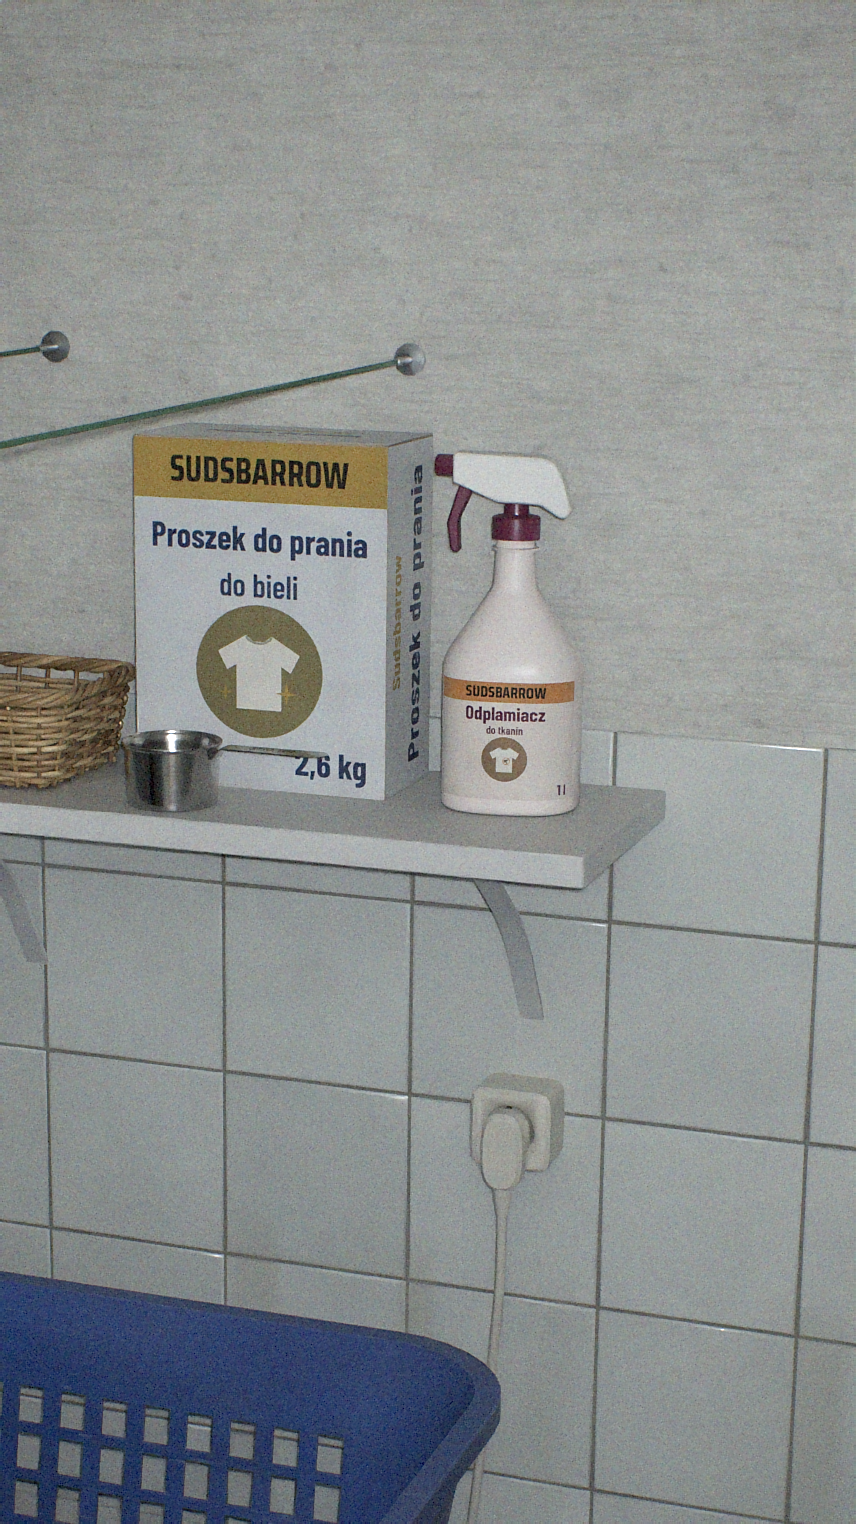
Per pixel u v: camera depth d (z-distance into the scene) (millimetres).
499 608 1880
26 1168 2236
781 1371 2061
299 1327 1987
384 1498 1974
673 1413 2099
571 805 1906
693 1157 2044
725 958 2000
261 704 1953
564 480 1867
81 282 2046
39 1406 2286
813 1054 1996
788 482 1910
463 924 2061
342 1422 1982
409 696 1968
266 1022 2134
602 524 1960
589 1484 2137
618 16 1873
